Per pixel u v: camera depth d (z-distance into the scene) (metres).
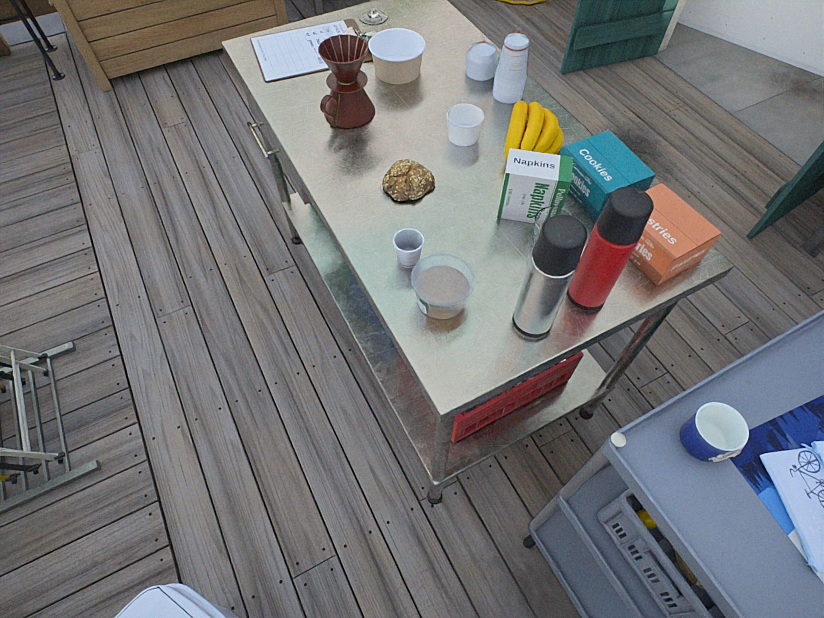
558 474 1.710
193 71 2.900
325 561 1.571
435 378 0.949
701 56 2.972
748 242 2.239
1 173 2.466
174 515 1.642
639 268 1.079
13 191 2.403
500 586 1.535
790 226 2.285
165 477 1.705
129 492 1.680
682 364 1.924
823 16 2.699
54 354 1.922
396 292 1.051
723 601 0.758
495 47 1.514
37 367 1.850
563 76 2.872
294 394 1.862
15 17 2.824
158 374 1.904
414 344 0.987
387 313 1.025
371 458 1.738
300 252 2.209
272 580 1.544
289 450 1.753
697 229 1.028
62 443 1.747
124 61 2.748
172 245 2.230
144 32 2.690
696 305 2.064
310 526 1.624
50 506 1.656
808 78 2.860
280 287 2.112
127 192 2.399
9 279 2.134
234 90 2.807
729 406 0.851
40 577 1.548
